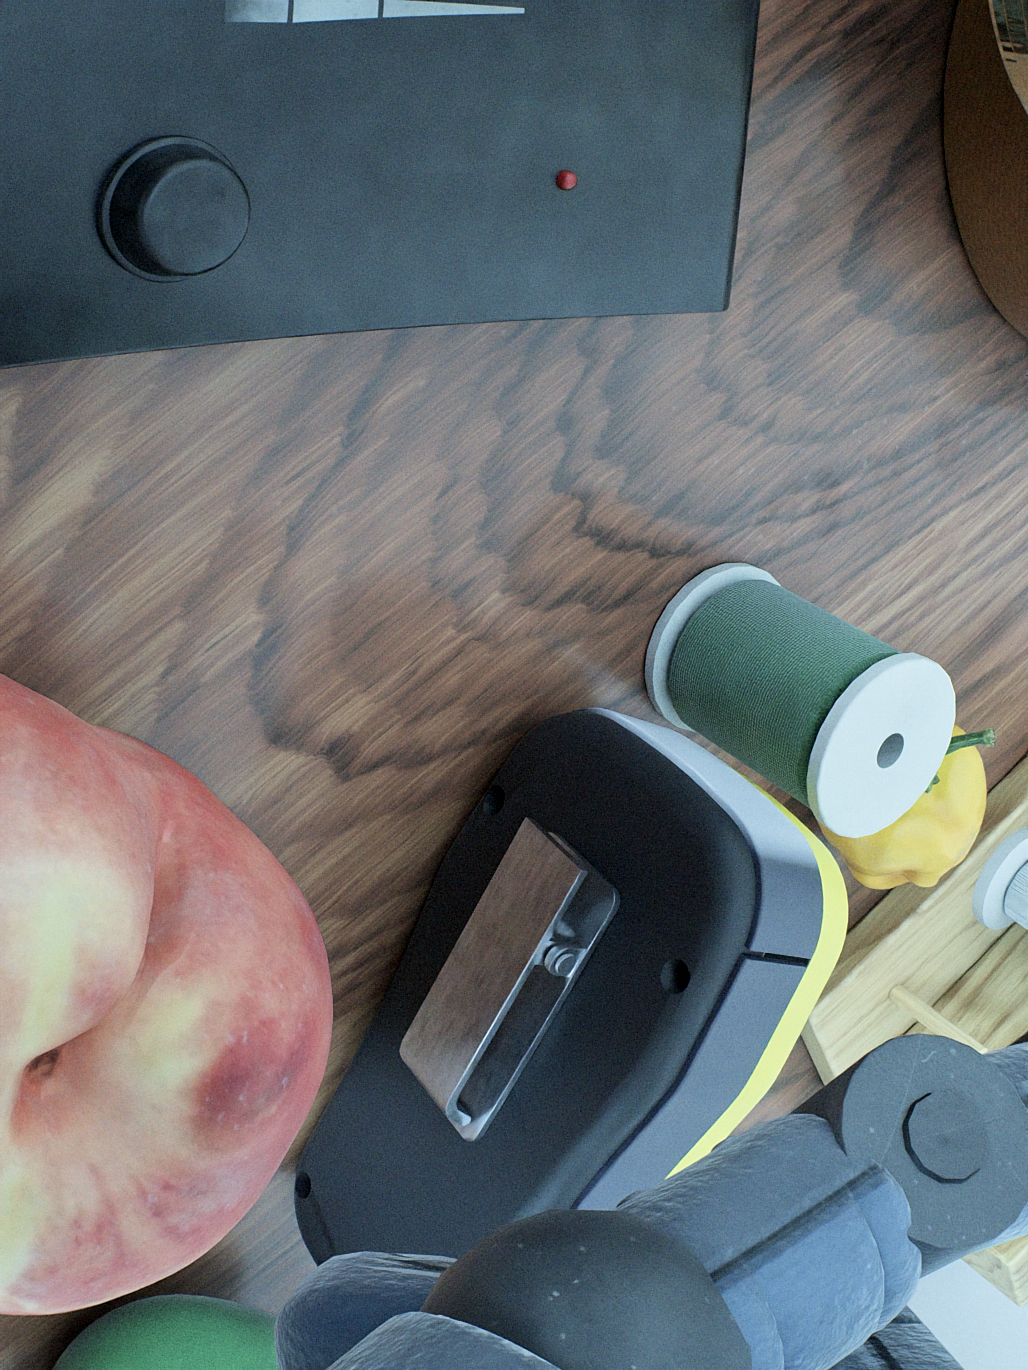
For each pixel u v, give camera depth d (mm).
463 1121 250
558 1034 244
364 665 251
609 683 286
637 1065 230
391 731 261
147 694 230
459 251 197
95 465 208
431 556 249
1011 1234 105
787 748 260
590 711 264
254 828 253
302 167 178
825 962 243
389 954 283
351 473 234
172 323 178
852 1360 99
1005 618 354
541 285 206
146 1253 170
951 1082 103
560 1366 80
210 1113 166
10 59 151
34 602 212
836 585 311
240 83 168
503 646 267
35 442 201
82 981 157
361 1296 119
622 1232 89
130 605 221
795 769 259
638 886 239
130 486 213
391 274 192
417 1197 260
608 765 249
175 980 167
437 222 193
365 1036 282
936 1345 101
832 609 314
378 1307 118
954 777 311
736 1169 96
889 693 254
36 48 152
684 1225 91
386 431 234
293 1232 303
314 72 173
